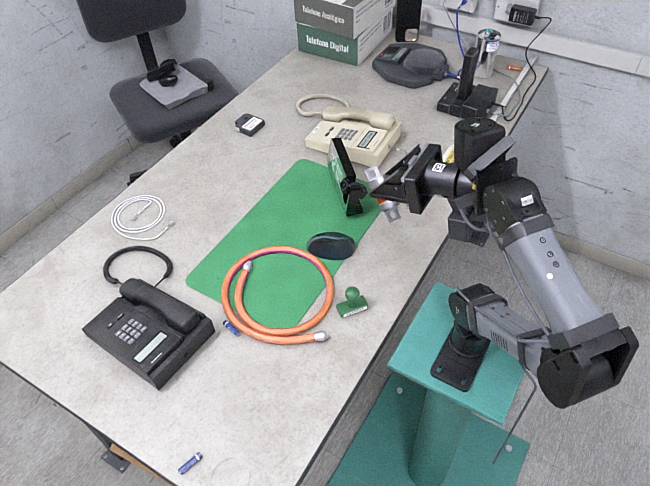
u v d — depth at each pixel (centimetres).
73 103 223.6
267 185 133.7
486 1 165.7
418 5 168.2
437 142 142.8
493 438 163.6
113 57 232.3
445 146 141.7
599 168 183.0
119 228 124.9
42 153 219.7
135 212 128.7
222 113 154.0
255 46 228.6
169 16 217.4
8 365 102.6
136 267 117.6
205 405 96.2
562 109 175.9
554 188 197.7
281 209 127.8
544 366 72.3
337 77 164.6
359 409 172.1
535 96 177.8
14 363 102.9
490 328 87.4
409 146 142.1
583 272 205.4
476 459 159.7
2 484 159.9
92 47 221.5
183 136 225.0
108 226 125.9
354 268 115.7
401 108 153.2
